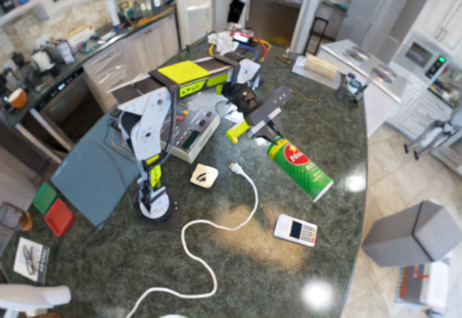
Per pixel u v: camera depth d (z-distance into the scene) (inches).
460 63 41.93
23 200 46.28
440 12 31.19
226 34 47.65
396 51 55.69
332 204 25.52
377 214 60.41
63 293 15.34
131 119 10.86
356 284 47.27
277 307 18.32
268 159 29.04
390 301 42.38
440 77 60.28
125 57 63.32
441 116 59.79
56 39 43.03
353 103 37.92
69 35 47.96
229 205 25.01
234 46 44.38
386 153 76.91
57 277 17.30
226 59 13.52
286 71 42.76
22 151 49.58
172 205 23.95
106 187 25.01
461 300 35.06
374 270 49.23
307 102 36.93
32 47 39.55
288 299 18.82
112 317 16.12
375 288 45.75
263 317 17.68
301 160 16.05
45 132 60.22
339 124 34.32
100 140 29.36
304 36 92.62
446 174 72.84
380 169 71.63
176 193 24.85
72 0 37.00
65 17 45.02
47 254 18.47
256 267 20.94
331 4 116.63
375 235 50.16
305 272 20.57
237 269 20.76
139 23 60.65
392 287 45.05
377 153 76.39
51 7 32.23
